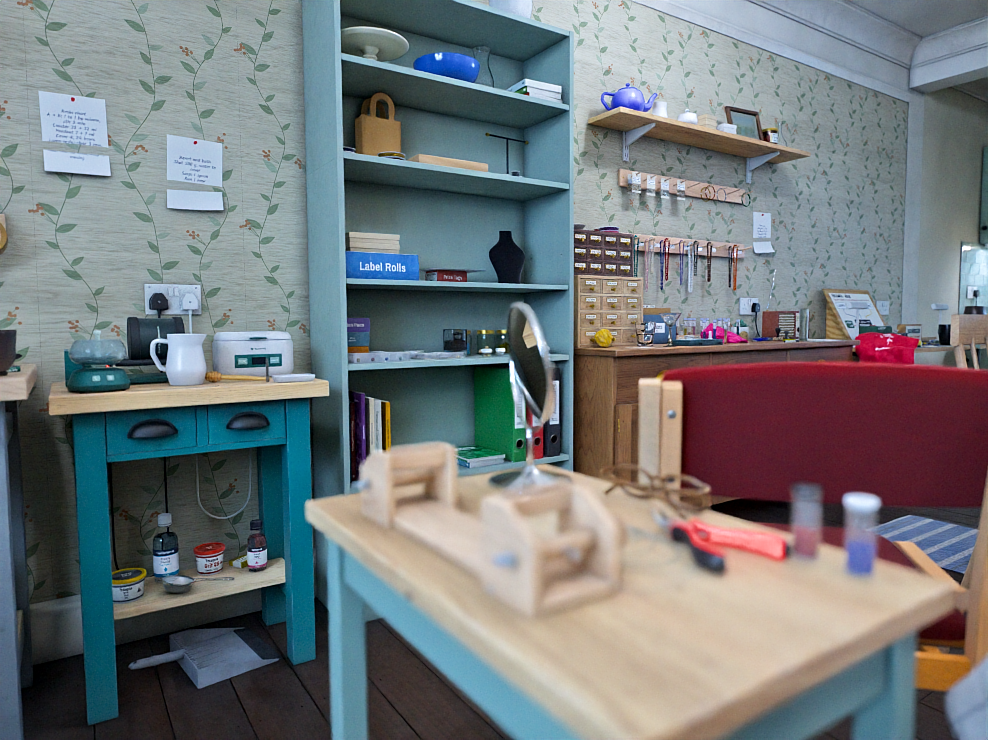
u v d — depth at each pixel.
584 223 2.720
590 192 2.729
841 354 3.098
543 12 2.550
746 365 0.912
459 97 2.133
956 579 2.257
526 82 2.200
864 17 3.642
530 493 0.489
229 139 1.945
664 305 3.010
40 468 1.729
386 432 2.050
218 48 1.916
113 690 1.488
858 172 3.864
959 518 2.946
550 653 0.393
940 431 0.873
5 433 1.259
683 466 0.975
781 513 3.040
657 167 2.939
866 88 3.865
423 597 0.492
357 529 0.631
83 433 1.430
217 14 1.910
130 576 1.655
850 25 3.669
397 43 1.964
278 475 1.937
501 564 0.444
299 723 1.470
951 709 0.531
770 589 0.484
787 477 0.930
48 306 1.721
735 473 0.950
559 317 2.362
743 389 0.913
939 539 2.652
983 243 4.806
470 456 2.176
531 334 0.750
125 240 1.810
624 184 2.810
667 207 2.988
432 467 0.702
